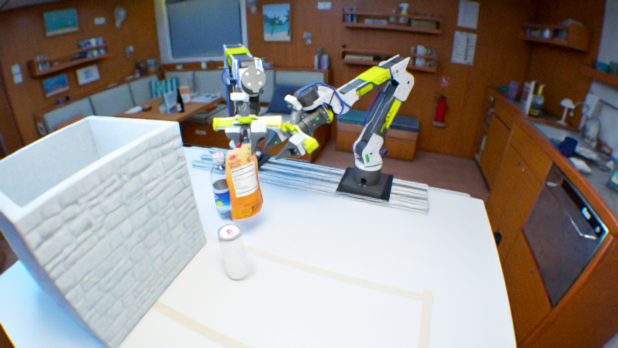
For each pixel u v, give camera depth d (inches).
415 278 25.89
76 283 14.89
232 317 22.39
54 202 13.16
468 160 120.20
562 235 37.42
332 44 117.87
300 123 29.61
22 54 73.15
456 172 110.11
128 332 19.70
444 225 32.78
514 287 50.79
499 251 63.39
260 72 26.04
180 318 21.86
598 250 27.11
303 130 29.66
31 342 16.52
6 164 17.96
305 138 28.08
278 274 26.86
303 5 112.53
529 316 41.39
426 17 93.07
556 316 33.74
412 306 23.06
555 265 37.58
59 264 13.65
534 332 37.81
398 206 35.74
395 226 32.99
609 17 39.43
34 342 16.64
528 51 89.53
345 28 112.42
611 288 27.50
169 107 87.71
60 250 13.70
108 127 25.74
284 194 39.27
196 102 100.80
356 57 111.25
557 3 64.47
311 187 39.21
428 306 22.87
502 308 21.55
